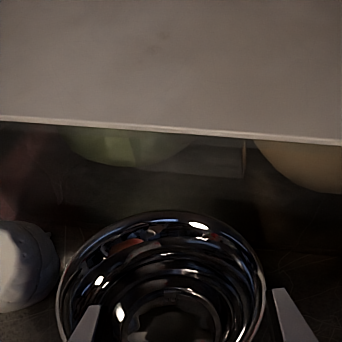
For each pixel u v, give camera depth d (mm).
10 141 370
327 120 206
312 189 298
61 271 306
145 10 259
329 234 299
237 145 344
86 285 243
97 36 252
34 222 328
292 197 317
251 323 217
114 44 247
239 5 253
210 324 251
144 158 320
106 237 250
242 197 321
